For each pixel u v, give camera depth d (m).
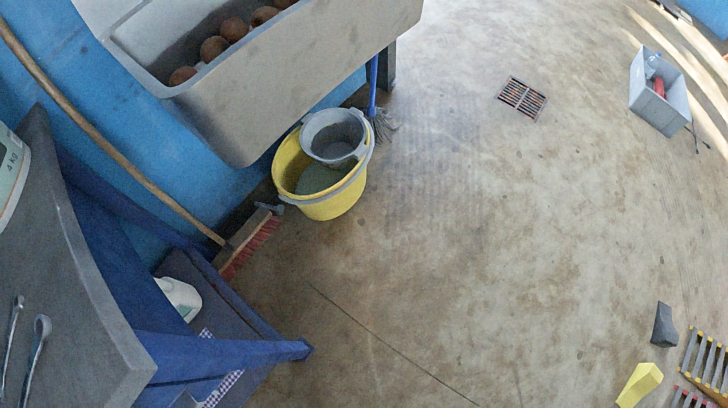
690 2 2.287
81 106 0.462
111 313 0.210
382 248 1.122
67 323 0.184
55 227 0.227
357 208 1.189
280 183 0.989
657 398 0.781
